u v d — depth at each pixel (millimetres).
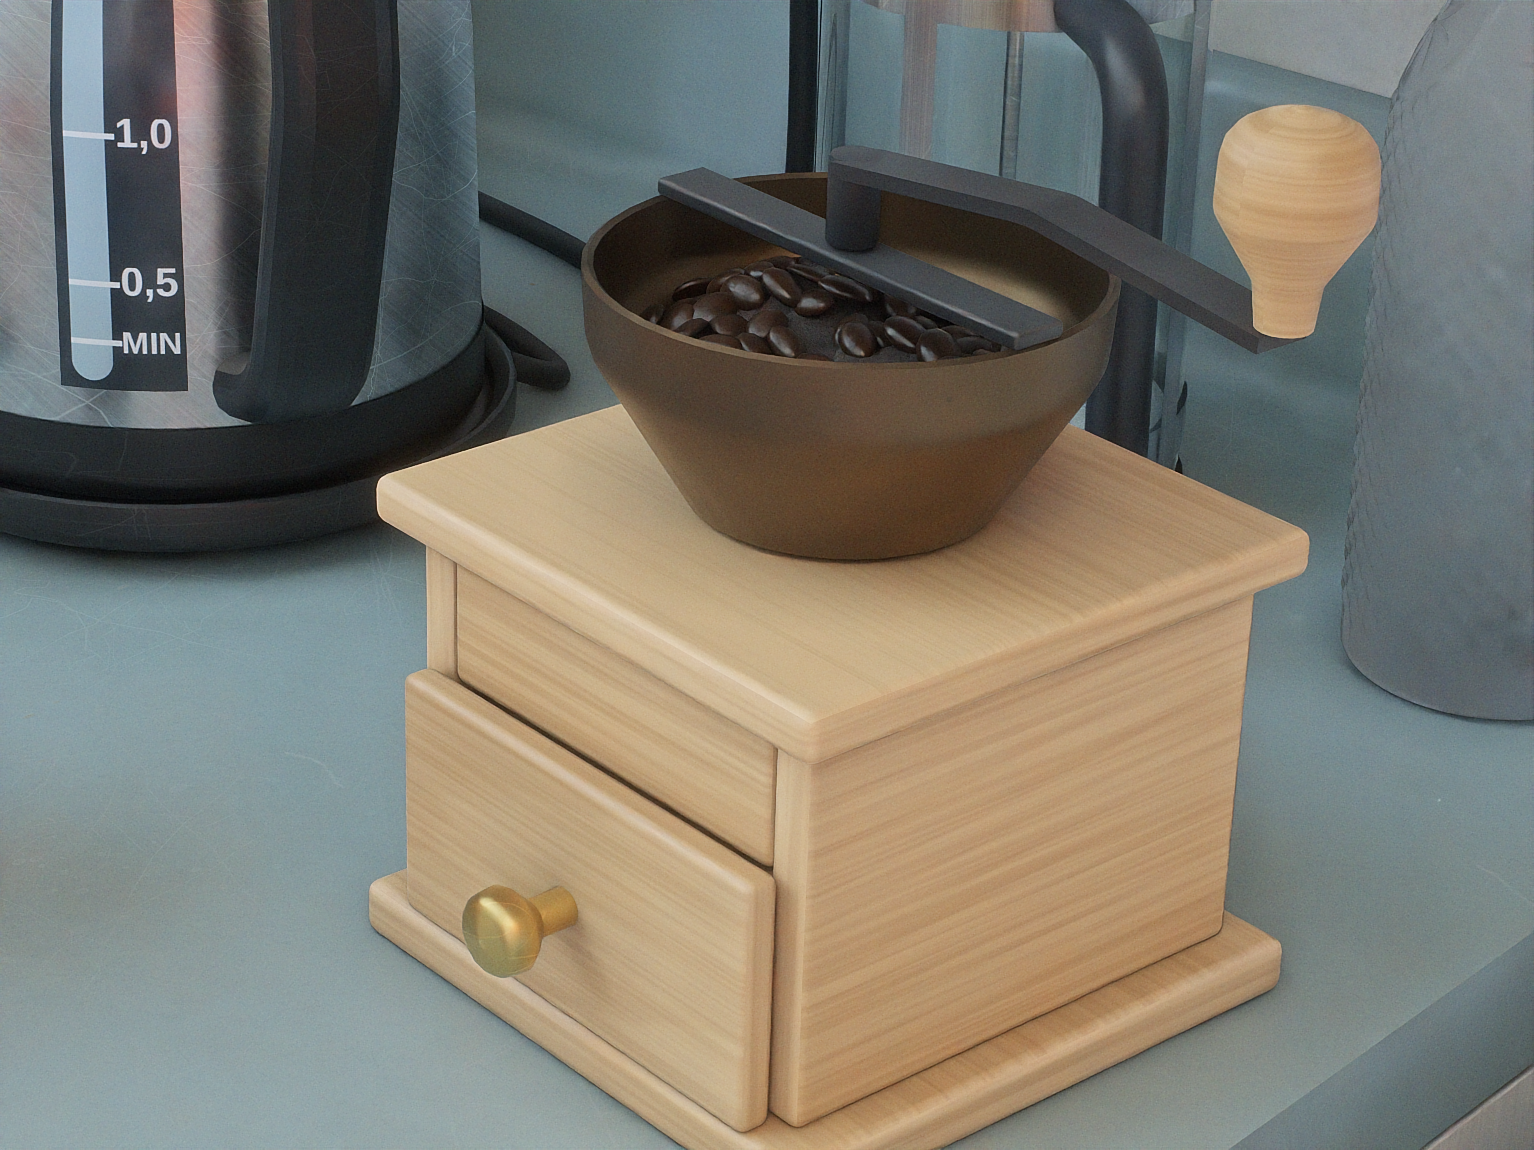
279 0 804
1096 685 702
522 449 740
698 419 672
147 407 902
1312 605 922
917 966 696
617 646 679
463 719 722
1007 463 685
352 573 921
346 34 809
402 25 898
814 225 709
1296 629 910
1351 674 889
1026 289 736
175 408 902
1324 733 862
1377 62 1007
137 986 750
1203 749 731
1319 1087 732
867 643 669
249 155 881
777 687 653
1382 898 796
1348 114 1000
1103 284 708
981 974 709
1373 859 811
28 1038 732
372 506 924
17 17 870
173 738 843
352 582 917
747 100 1138
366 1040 735
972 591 689
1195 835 739
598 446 743
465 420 969
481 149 1201
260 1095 717
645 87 1165
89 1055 727
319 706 859
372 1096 718
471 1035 738
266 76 876
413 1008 746
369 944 767
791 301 711
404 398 932
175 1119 709
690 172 733
